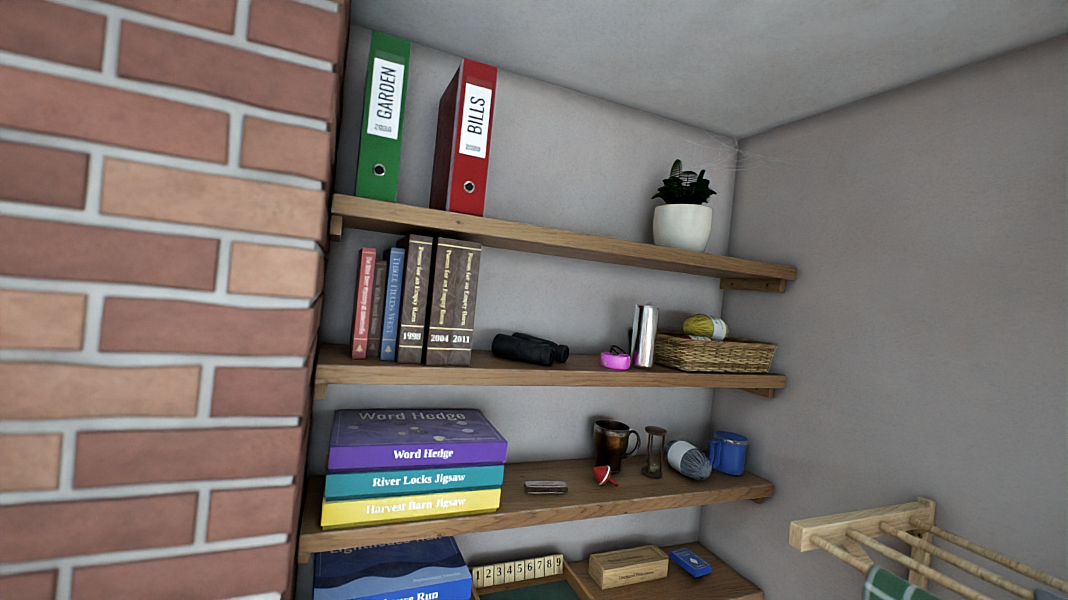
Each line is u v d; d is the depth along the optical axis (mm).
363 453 789
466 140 835
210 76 498
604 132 1214
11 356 450
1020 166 807
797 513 1124
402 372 799
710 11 805
